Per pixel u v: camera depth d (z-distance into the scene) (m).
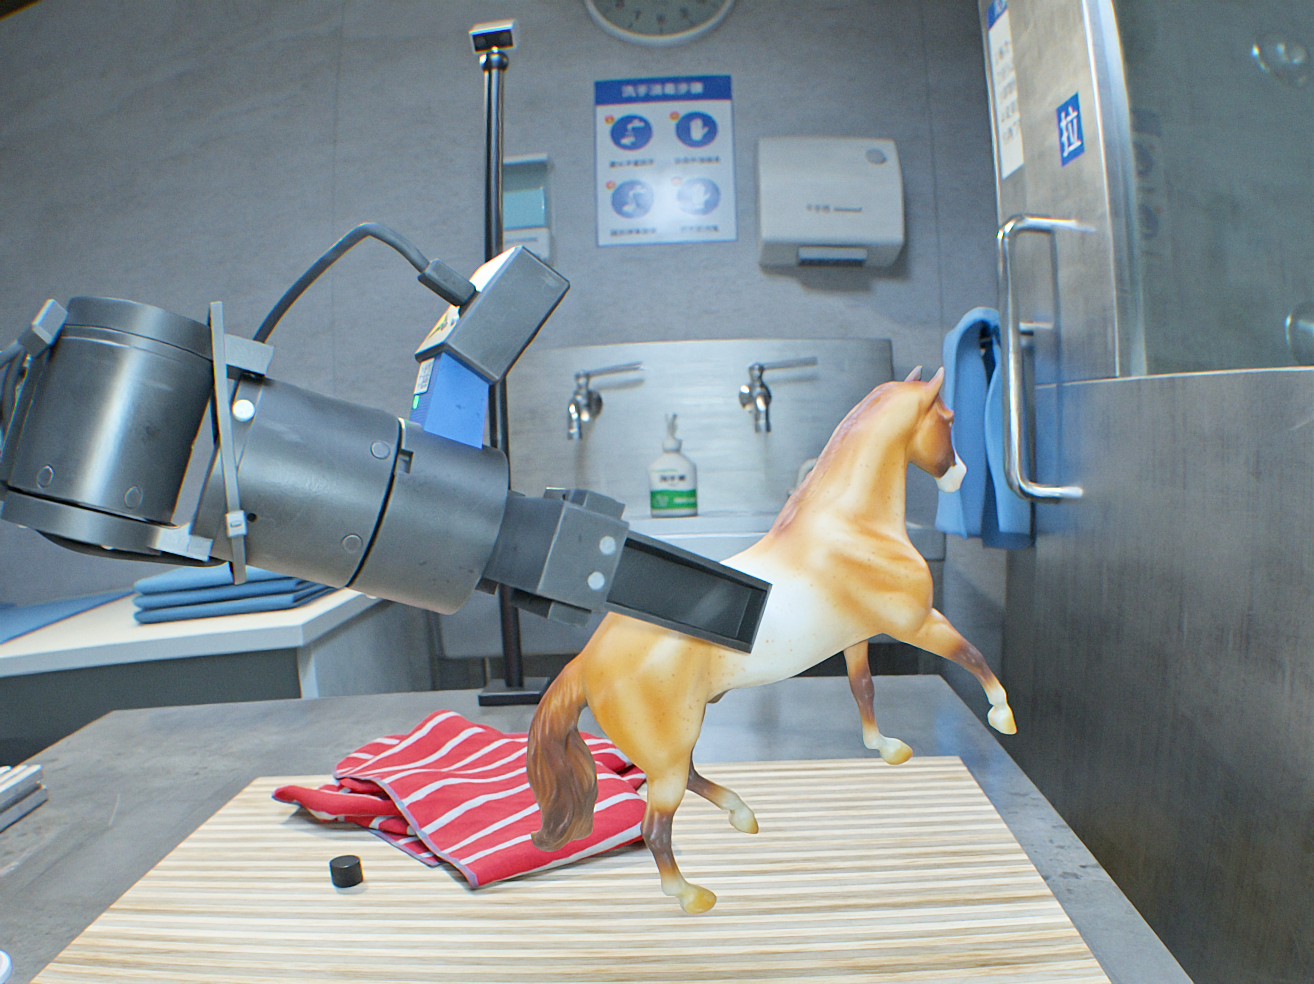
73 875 0.584
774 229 1.601
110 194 1.627
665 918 0.526
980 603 1.969
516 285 0.292
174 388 0.248
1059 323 0.964
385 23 1.555
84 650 1.201
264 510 0.269
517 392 1.766
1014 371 0.987
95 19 1.465
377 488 0.283
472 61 1.599
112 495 0.243
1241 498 0.642
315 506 0.275
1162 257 1.002
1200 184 0.970
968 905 0.526
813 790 0.703
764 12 1.583
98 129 1.569
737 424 1.796
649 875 0.578
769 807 0.674
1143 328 0.824
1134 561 0.850
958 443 1.140
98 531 0.244
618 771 0.744
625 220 1.724
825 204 1.581
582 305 1.775
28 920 0.517
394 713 0.944
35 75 1.494
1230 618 0.679
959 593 1.963
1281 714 0.614
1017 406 1.000
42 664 1.204
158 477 0.255
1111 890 0.535
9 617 1.617
